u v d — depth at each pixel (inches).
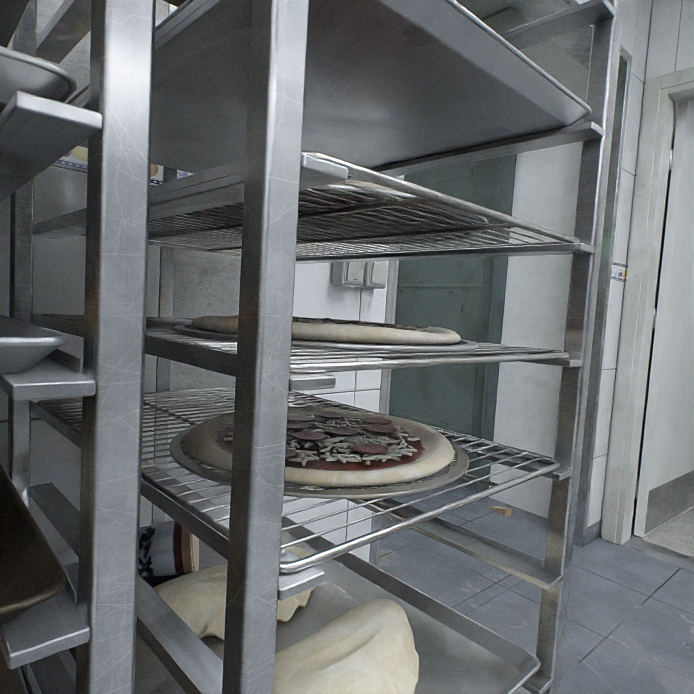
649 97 90.27
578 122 100.07
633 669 60.61
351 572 31.68
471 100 19.62
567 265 101.80
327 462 19.49
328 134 24.45
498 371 113.19
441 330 22.64
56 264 32.86
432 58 16.56
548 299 104.77
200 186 14.41
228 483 17.23
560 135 21.89
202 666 16.07
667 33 88.58
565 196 102.05
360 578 31.04
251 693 11.45
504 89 18.50
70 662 35.76
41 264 32.31
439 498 112.93
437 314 131.44
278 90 10.46
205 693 14.98
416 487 17.78
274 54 10.39
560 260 102.86
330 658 21.21
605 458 95.86
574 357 22.76
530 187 107.63
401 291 140.68
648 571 85.02
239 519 11.30
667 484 103.45
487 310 120.41
